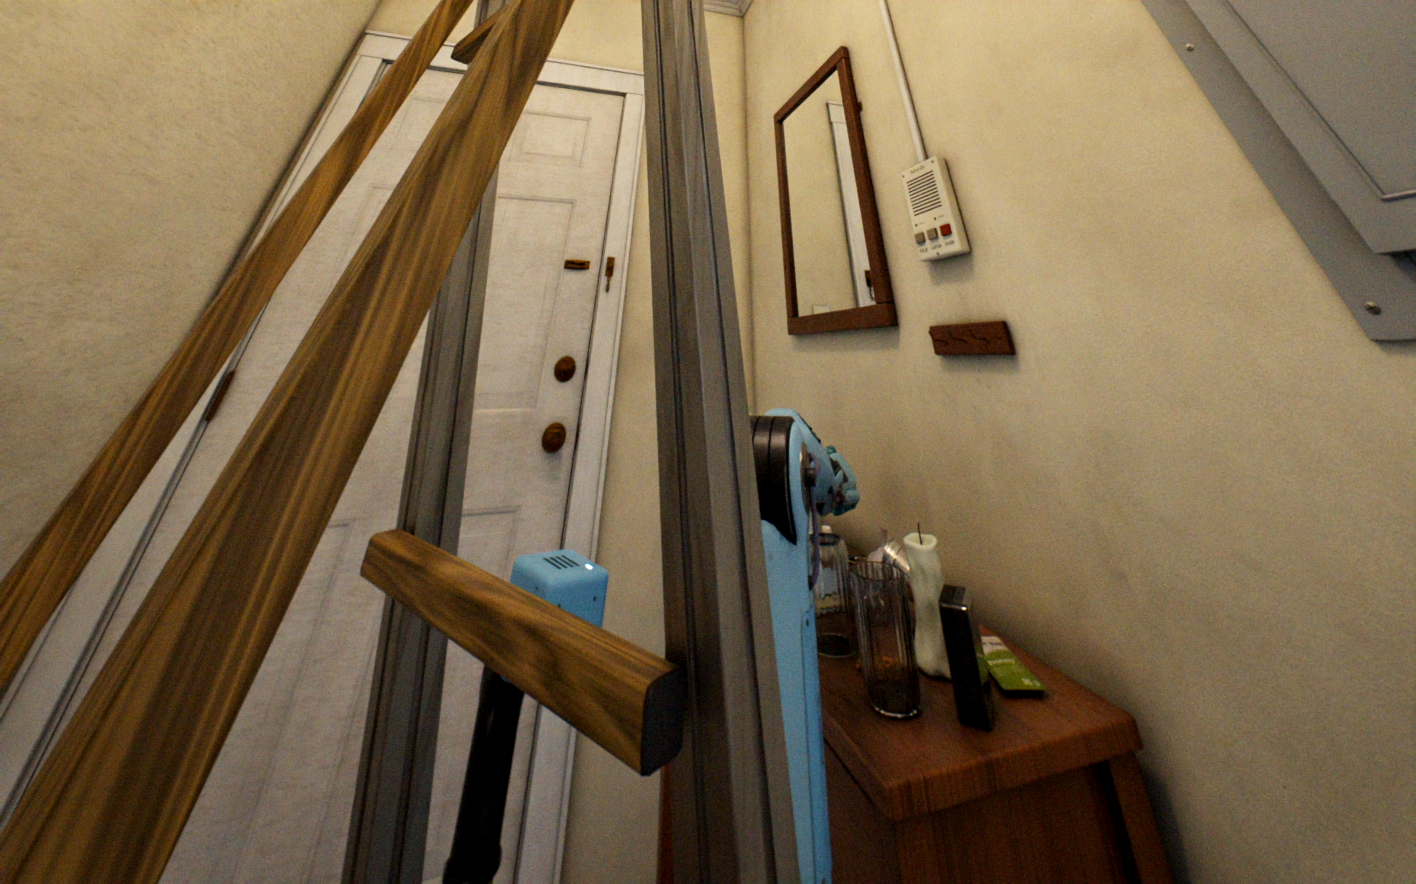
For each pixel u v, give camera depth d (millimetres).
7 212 776
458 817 447
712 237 378
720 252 375
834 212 1270
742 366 347
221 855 888
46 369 885
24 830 123
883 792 426
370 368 200
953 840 438
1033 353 702
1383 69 424
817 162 1410
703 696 258
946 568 774
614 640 289
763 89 2000
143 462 378
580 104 1940
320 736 985
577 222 1688
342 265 1425
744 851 230
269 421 178
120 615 990
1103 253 636
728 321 354
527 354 1439
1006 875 436
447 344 553
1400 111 411
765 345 1546
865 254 1109
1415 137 401
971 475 762
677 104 410
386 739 412
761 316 1615
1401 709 373
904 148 1065
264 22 1281
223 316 438
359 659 1050
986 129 859
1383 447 402
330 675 1028
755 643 274
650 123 425
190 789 137
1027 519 667
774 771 255
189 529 168
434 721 437
